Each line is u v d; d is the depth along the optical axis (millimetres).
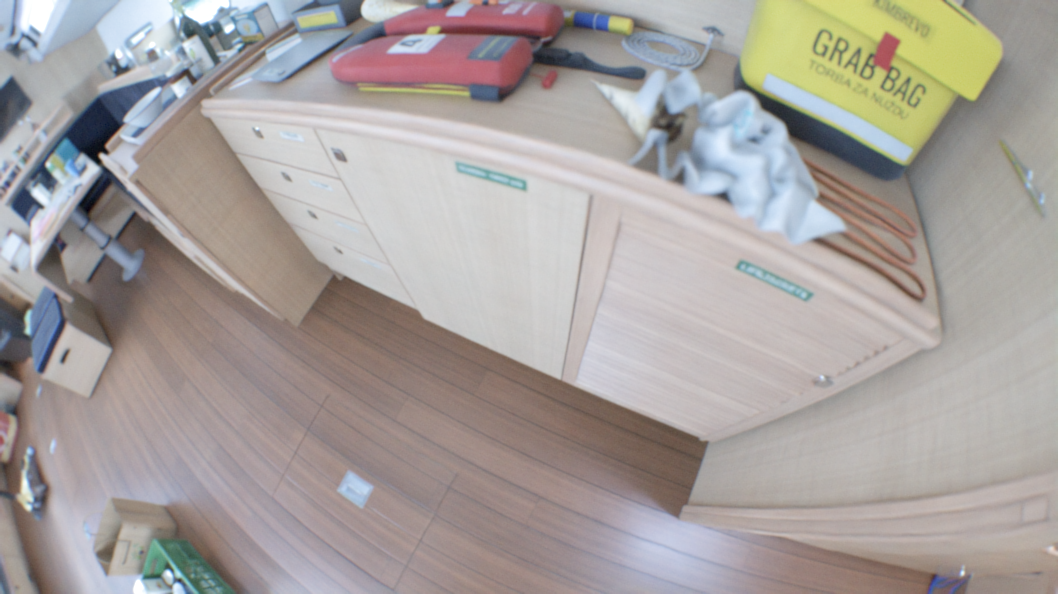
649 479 1043
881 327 332
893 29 200
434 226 670
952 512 174
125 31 1108
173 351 1339
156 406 1213
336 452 1128
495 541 989
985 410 182
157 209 663
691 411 869
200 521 992
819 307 376
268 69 608
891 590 695
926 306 289
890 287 281
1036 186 123
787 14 281
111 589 765
